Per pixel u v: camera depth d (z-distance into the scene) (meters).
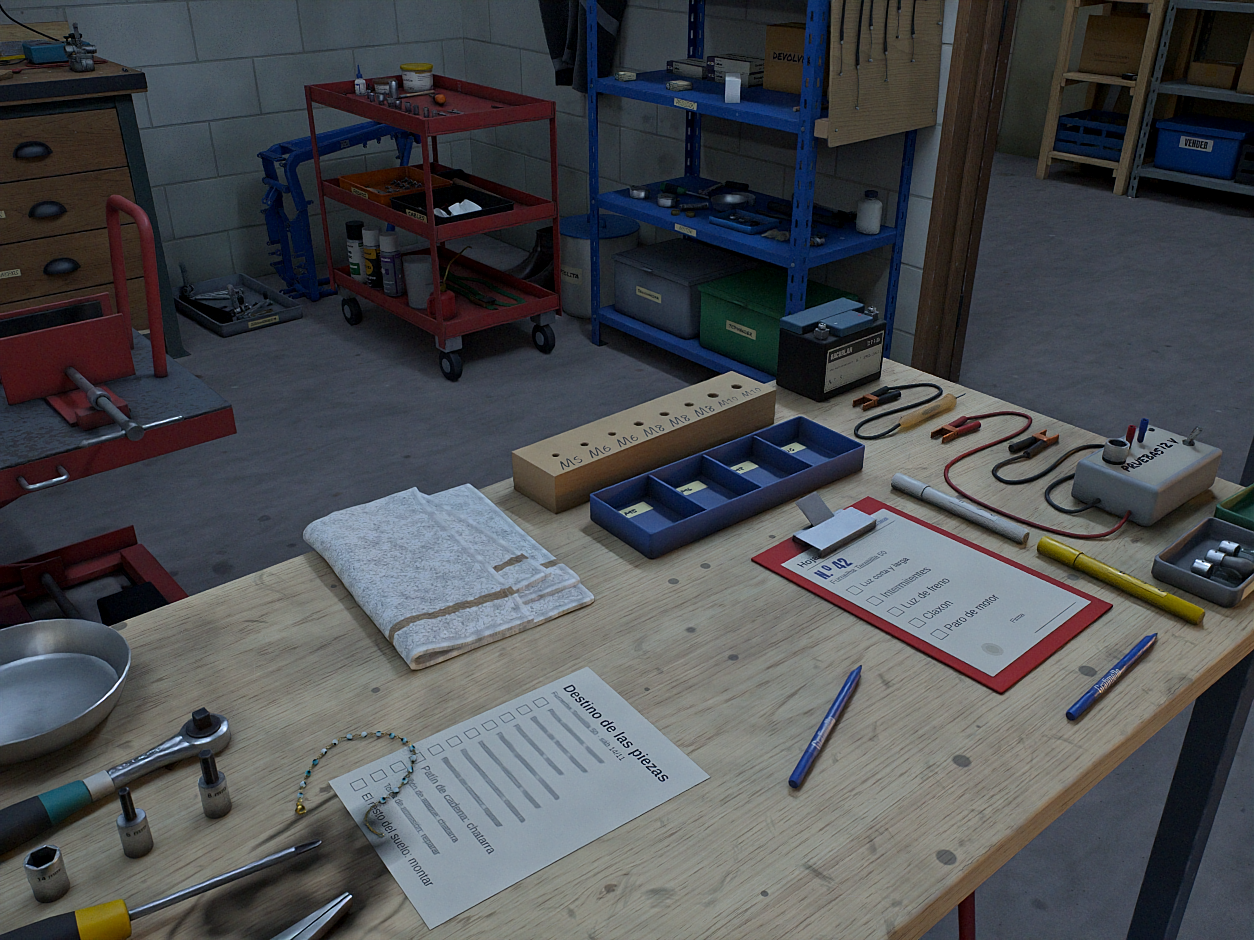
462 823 0.723
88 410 1.944
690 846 0.707
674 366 3.626
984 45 2.953
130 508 2.810
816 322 1.298
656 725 0.807
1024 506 1.088
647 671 0.862
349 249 3.801
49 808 0.713
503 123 3.274
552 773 0.763
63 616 2.403
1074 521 1.063
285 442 3.136
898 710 0.823
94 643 0.856
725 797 0.745
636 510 1.074
